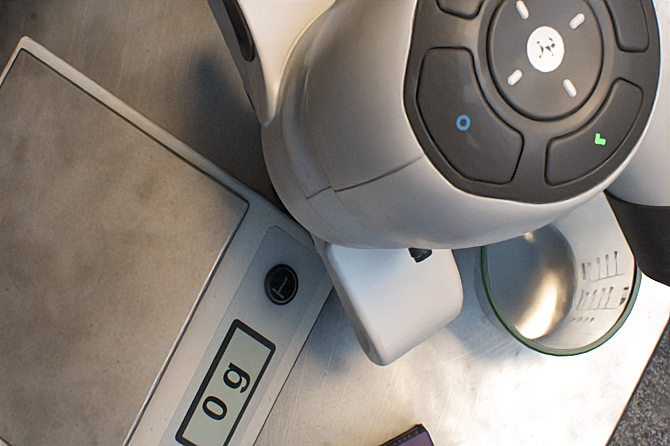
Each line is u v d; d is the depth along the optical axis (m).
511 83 0.228
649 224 0.317
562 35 0.230
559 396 0.588
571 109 0.230
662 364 1.483
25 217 0.539
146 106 0.612
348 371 0.589
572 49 0.230
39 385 0.525
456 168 0.234
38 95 0.549
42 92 0.550
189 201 0.541
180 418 0.538
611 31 0.231
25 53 0.553
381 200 0.268
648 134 0.299
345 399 0.586
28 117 0.547
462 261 0.599
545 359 0.591
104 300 0.533
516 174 0.232
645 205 0.315
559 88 0.230
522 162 0.231
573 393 0.588
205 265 0.536
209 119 0.611
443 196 0.242
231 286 0.546
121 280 0.534
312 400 0.586
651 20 0.235
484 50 0.227
